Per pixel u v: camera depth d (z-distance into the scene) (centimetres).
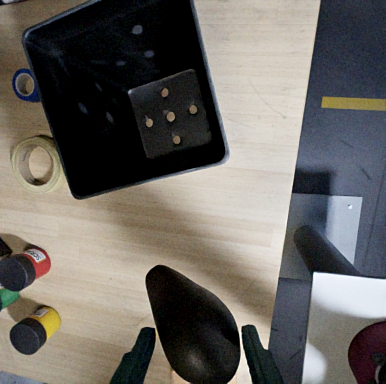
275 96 37.8
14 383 128.0
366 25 105.9
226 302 44.8
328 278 50.5
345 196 116.9
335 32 108.3
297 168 120.2
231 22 37.3
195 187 42.4
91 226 47.4
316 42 110.3
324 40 109.6
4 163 48.7
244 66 37.9
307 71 36.5
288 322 133.6
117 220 46.2
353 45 107.9
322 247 93.0
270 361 15.5
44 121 45.7
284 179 39.5
